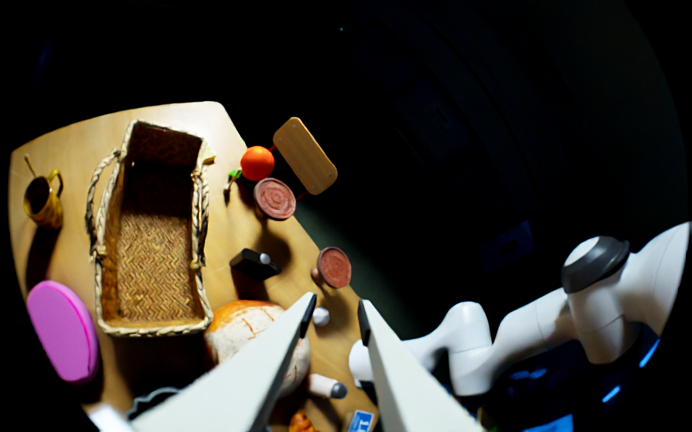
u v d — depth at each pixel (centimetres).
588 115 96.0
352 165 269.7
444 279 339.6
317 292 51.1
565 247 219.0
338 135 287.8
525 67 167.1
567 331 12.5
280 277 45.2
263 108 178.2
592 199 142.7
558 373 136.0
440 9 190.7
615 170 78.3
